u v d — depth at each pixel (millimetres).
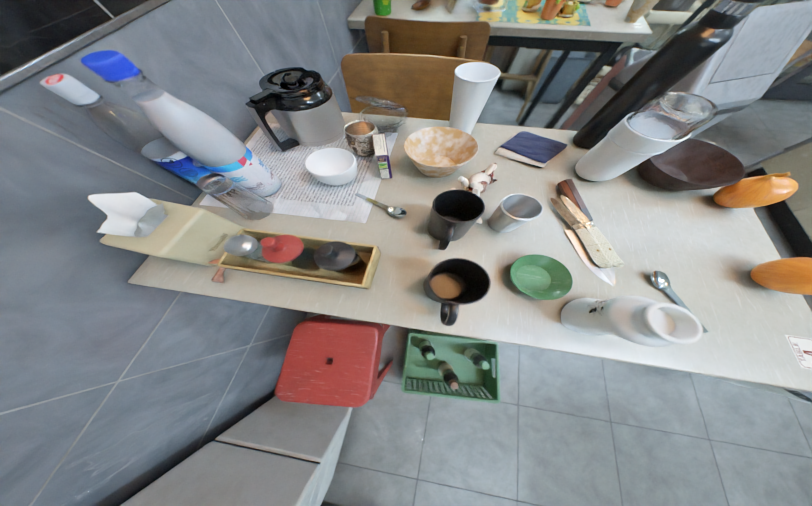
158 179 360
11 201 238
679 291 326
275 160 462
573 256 354
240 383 670
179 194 394
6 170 232
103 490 383
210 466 479
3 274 244
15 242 246
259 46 480
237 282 343
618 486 741
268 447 560
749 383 622
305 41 611
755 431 801
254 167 352
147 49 313
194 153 290
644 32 700
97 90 278
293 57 582
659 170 372
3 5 212
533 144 455
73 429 328
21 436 282
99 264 315
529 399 854
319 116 416
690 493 731
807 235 1086
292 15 548
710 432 801
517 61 1580
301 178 438
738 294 323
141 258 361
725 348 291
